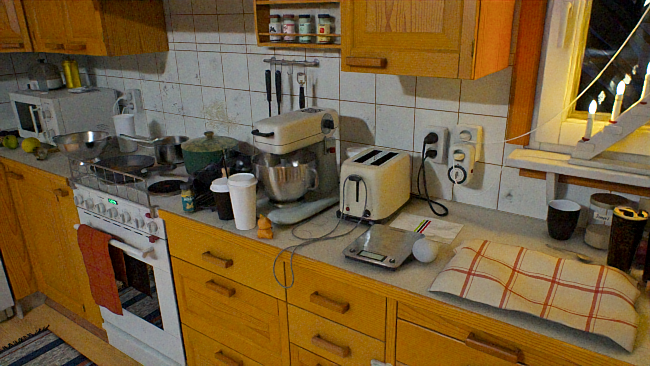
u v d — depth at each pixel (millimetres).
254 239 1415
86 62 2701
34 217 2331
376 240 1338
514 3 1347
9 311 2558
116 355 2288
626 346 924
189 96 2283
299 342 1453
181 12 2139
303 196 1597
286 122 1450
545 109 1374
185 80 2264
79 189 1962
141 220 1740
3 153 2346
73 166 2123
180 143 2113
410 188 1738
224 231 1468
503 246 1223
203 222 1535
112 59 2549
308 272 1336
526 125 1426
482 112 1504
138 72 2454
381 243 1320
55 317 2585
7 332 2471
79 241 1932
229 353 1697
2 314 2548
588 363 932
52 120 2330
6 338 2426
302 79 1868
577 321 987
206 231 1520
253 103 2057
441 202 1648
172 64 2283
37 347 2348
